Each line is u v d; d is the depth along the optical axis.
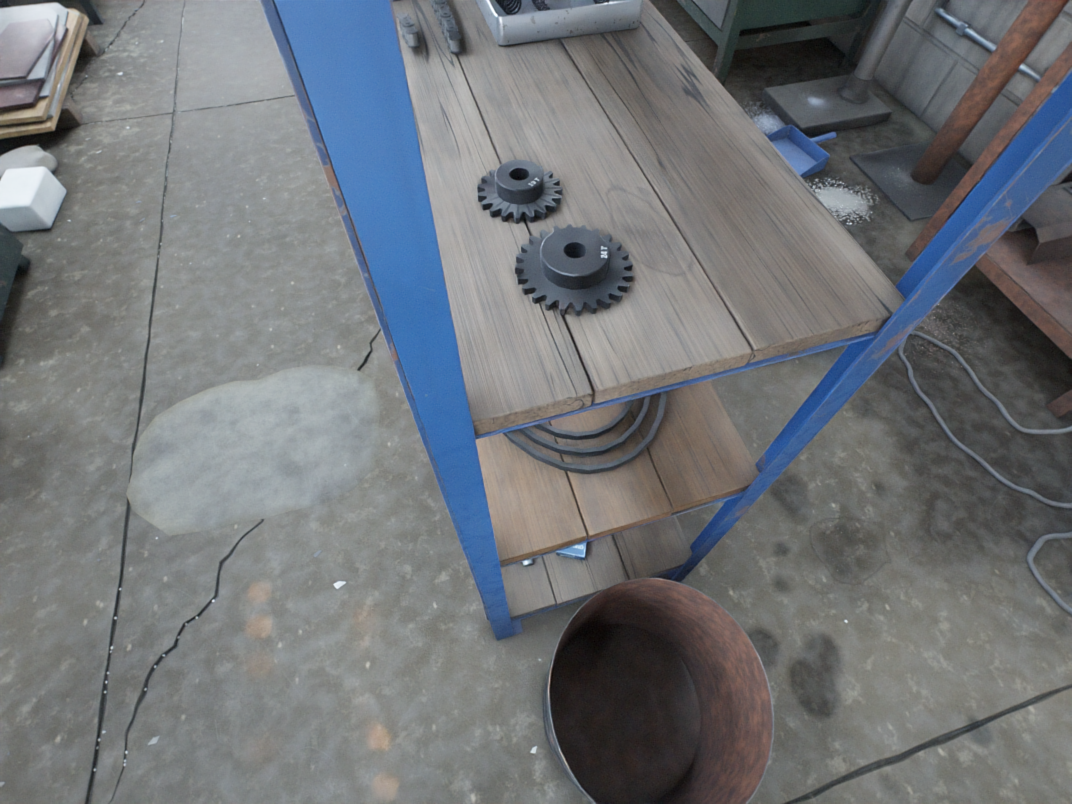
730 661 0.903
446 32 0.697
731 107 0.634
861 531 1.314
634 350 0.442
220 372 1.528
